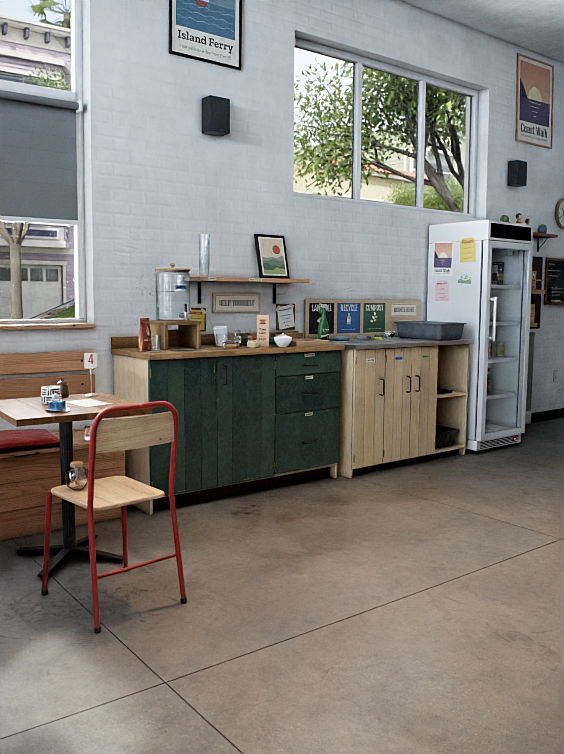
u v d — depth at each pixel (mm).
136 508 4116
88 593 2924
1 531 3542
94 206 4115
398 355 4982
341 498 4356
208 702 2138
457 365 5568
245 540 3591
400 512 4076
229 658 2406
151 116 4275
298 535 3672
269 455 4449
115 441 2577
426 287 5905
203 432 4138
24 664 2343
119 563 3262
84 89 4098
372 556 3377
